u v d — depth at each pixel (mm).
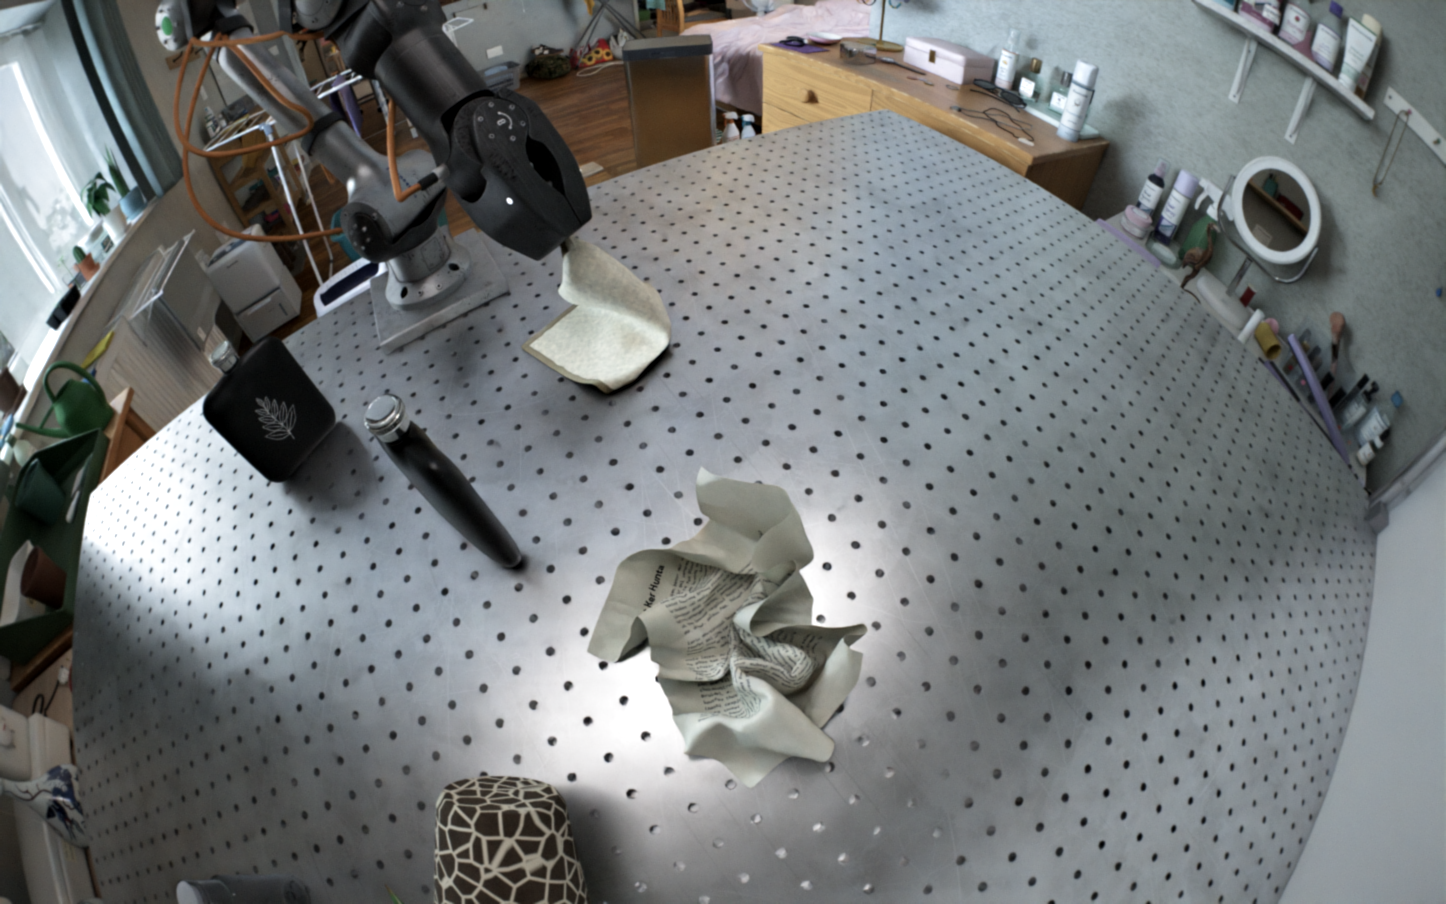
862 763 247
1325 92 261
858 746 253
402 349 470
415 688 279
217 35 232
